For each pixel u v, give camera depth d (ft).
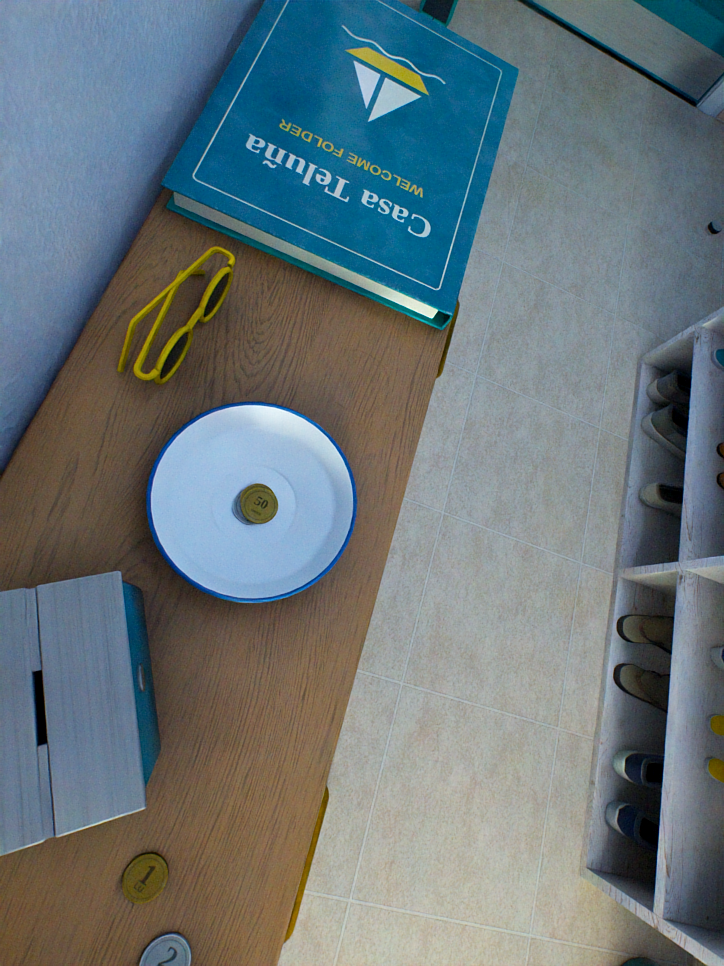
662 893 3.198
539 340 5.061
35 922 0.879
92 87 0.968
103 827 0.940
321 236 1.316
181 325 1.229
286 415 1.152
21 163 0.854
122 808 0.715
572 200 5.724
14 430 1.148
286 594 1.041
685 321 5.749
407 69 1.562
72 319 1.223
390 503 1.266
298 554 1.128
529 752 3.964
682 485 5.018
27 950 0.867
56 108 0.890
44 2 0.775
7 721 0.703
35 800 0.690
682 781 3.424
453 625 4.050
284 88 1.405
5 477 1.039
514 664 4.114
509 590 4.269
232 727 1.041
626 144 6.265
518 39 6.183
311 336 1.322
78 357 1.141
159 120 1.289
